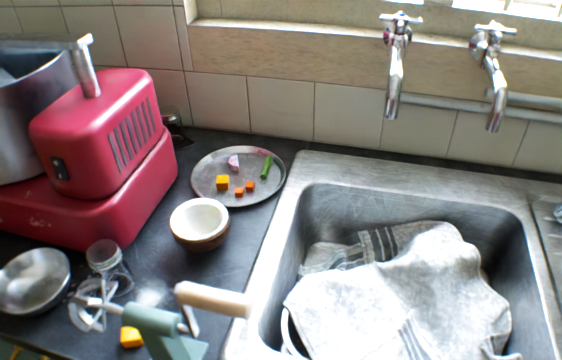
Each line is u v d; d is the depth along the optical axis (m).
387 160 0.854
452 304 0.677
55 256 0.614
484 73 0.726
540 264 0.624
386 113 0.609
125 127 0.596
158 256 0.658
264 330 0.596
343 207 0.830
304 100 0.855
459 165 0.843
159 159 0.714
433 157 0.866
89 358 0.511
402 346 0.597
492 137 0.800
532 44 0.713
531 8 0.725
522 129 0.771
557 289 0.590
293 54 0.799
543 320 0.555
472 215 0.766
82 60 0.545
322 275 0.708
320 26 0.780
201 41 0.827
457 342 0.652
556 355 0.501
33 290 0.593
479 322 0.653
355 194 0.804
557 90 0.706
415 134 0.842
